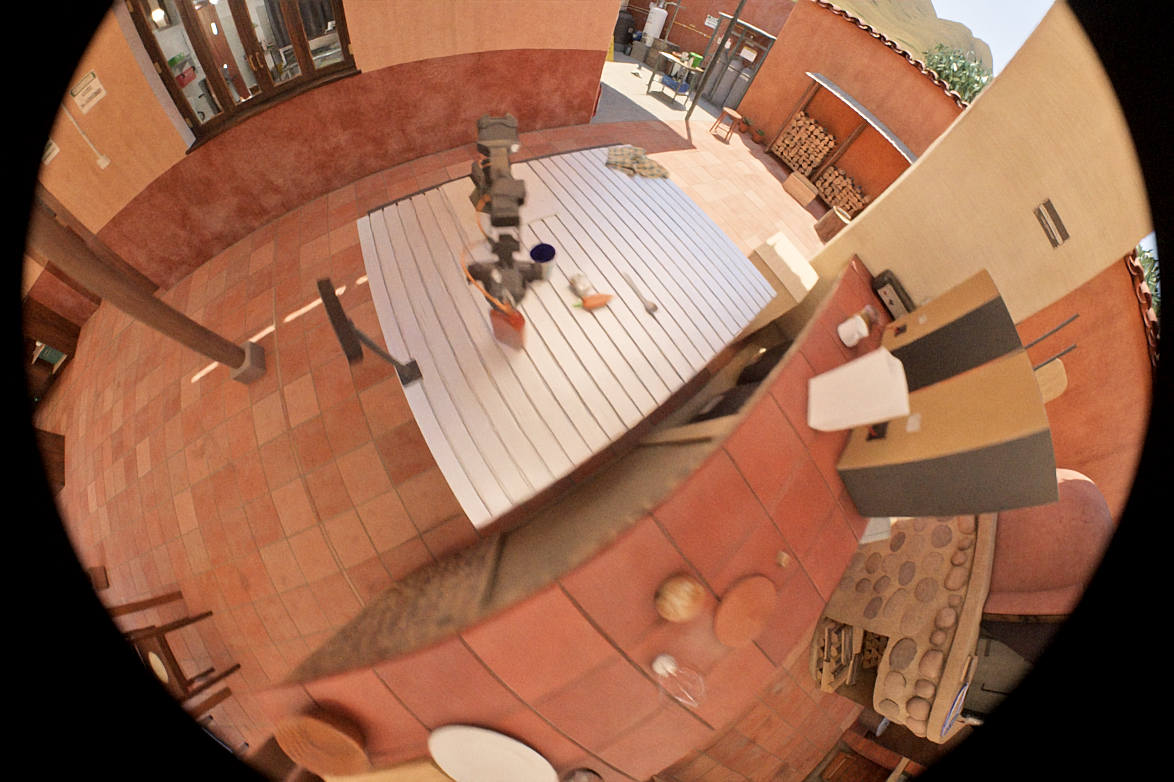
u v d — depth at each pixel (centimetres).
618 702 25.6
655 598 39.8
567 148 262.0
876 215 107.6
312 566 71.2
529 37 173.6
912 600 54.5
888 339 89.6
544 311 81.9
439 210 91.3
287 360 116.2
